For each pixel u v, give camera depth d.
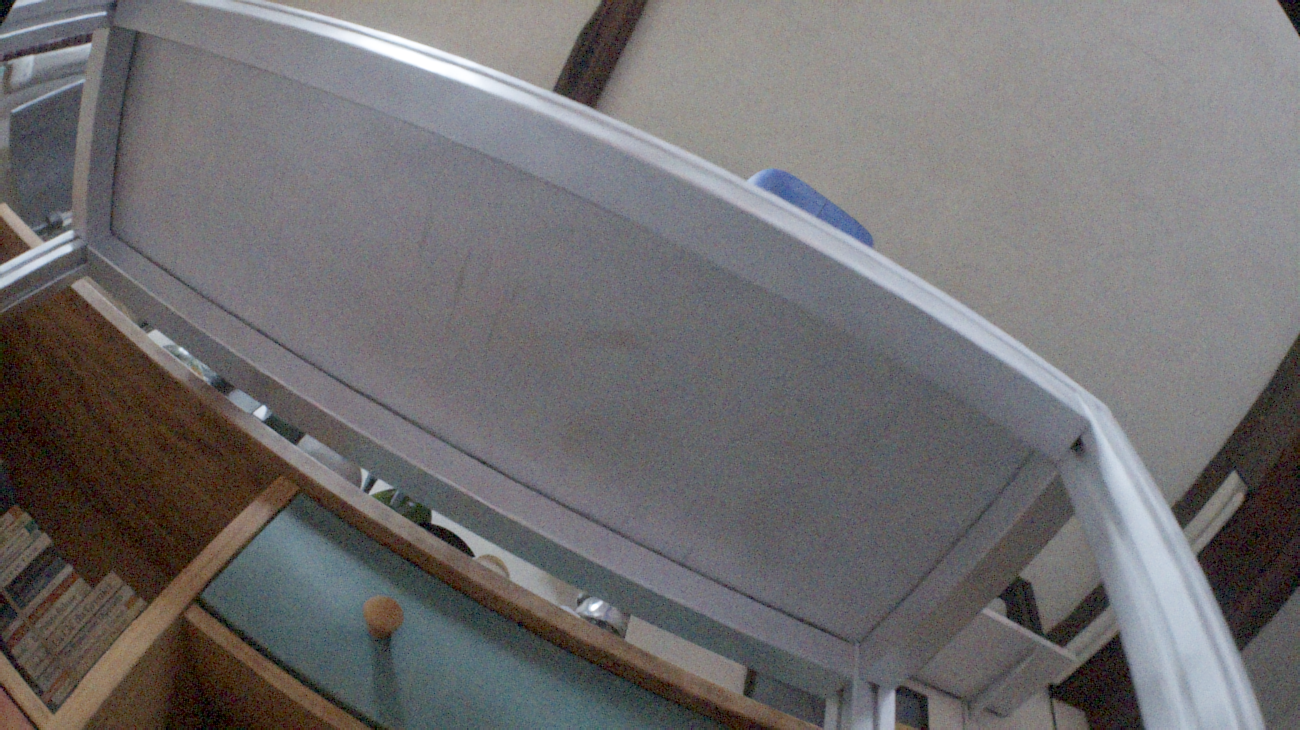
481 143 0.347
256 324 0.497
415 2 1.960
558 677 0.486
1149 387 1.249
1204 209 1.065
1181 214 1.108
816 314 0.349
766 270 0.345
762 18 1.601
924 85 1.412
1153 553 0.234
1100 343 1.309
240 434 0.503
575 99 1.897
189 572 0.395
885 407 0.404
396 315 0.458
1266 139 0.899
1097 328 1.306
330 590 0.450
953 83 1.368
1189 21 0.934
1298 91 0.787
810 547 0.466
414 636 0.457
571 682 0.487
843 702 0.460
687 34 1.741
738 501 0.462
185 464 0.552
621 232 0.393
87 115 0.396
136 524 0.652
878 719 0.440
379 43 0.353
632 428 0.455
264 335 0.500
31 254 0.412
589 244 0.401
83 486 0.669
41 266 0.412
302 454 0.516
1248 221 0.994
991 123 1.342
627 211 0.347
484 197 0.402
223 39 0.342
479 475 0.485
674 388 0.433
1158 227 1.154
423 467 0.468
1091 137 1.201
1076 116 1.209
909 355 0.346
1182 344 1.175
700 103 1.777
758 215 0.333
